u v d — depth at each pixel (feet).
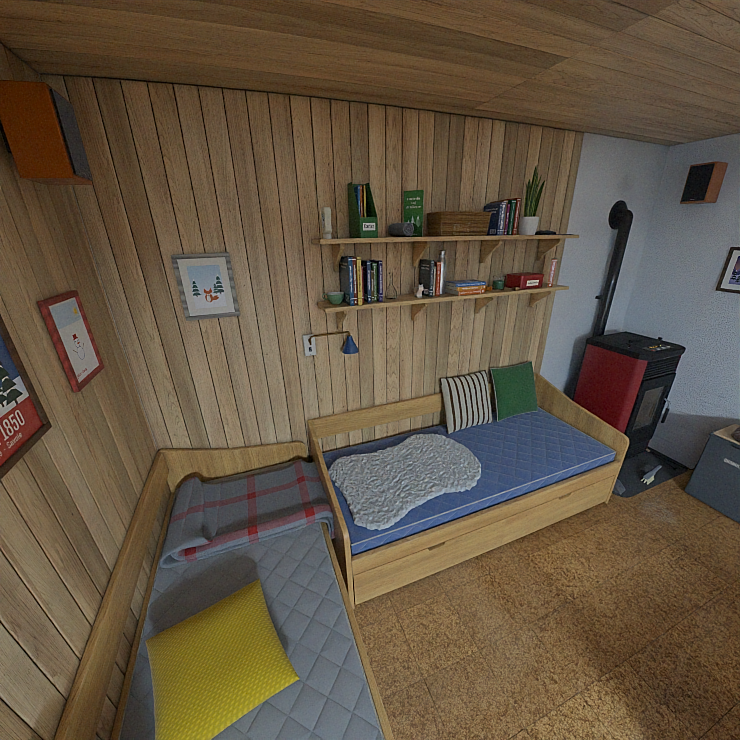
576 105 5.402
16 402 2.719
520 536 6.679
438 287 6.403
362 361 6.965
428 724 4.153
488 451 7.190
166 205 4.802
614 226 8.130
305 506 5.627
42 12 2.795
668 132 6.787
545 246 7.342
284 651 3.543
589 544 6.586
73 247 4.162
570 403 8.083
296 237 5.618
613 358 7.982
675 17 3.075
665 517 7.133
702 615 5.223
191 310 5.407
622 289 9.131
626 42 3.541
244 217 5.227
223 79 4.297
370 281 5.847
